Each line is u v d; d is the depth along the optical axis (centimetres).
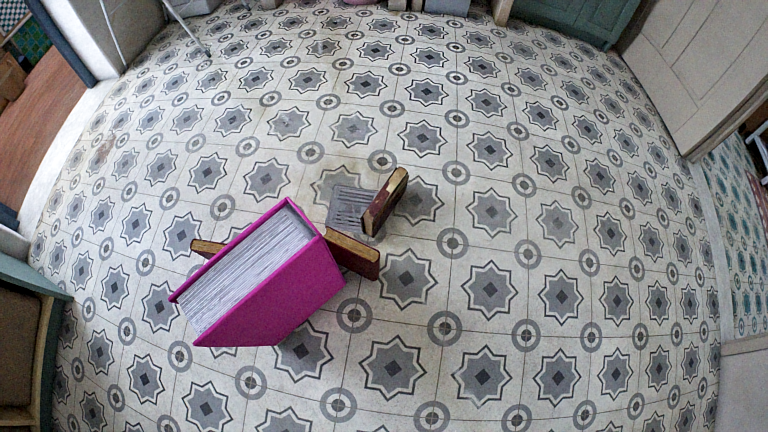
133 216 69.8
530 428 49.7
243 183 73.6
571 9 92.4
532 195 72.6
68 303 57.9
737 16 31.3
